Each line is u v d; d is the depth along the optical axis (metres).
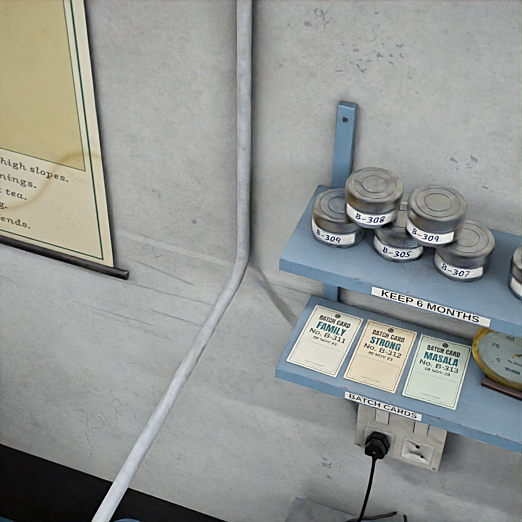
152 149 1.617
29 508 2.531
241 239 1.640
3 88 1.632
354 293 1.664
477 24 1.287
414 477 1.918
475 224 1.404
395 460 1.905
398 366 1.581
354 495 2.021
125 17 1.471
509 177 1.416
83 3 1.481
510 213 1.454
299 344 1.606
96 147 1.642
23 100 1.633
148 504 2.321
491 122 1.370
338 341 1.613
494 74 1.324
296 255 1.425
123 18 1.473
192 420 2.052
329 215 1.413
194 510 2.268
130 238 1.769
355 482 1.993
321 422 1.910
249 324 1.804
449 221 1.343
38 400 2.203
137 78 1.535
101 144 1.649
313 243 1.441
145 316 1.892
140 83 1.539
